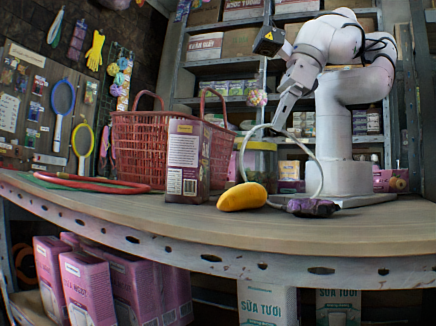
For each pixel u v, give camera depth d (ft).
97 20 6.143
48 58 4.597
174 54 8.950
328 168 1.975
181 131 1.630
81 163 5.298
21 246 3.009
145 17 8.134
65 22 5.081
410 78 3.619
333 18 2.253
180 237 0.882
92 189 1.396
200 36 7.572
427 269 0.797
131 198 1.447
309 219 1.261
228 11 7.663
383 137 6.169
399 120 7.375
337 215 1.395
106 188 1.464
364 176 2.094
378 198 1.954
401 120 7.368
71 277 1.103
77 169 5.294
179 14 7.080
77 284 1.091
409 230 0.936
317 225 1.103
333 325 1.686
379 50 2.362
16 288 2.206
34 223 3.788
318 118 2.190
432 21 2.632
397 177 3.028
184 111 8.369
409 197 2.320
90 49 5.848
